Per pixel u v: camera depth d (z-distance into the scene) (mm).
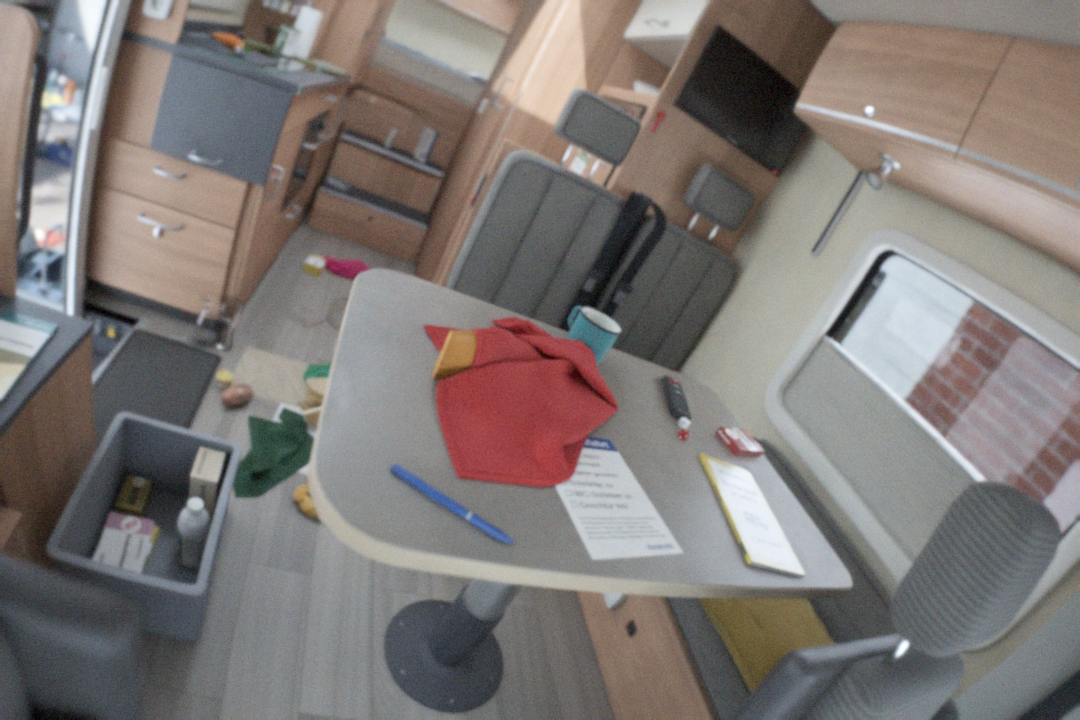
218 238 1434
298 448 1401
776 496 853
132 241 1362
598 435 745
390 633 1065
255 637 901
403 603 1160
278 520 1176
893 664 421
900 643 420
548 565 480
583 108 1410
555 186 1508
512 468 581
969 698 599
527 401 714
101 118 1114
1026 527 326
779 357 1560
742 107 1491
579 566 498
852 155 1234
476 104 3039
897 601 410
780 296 1622
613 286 1741
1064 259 723
